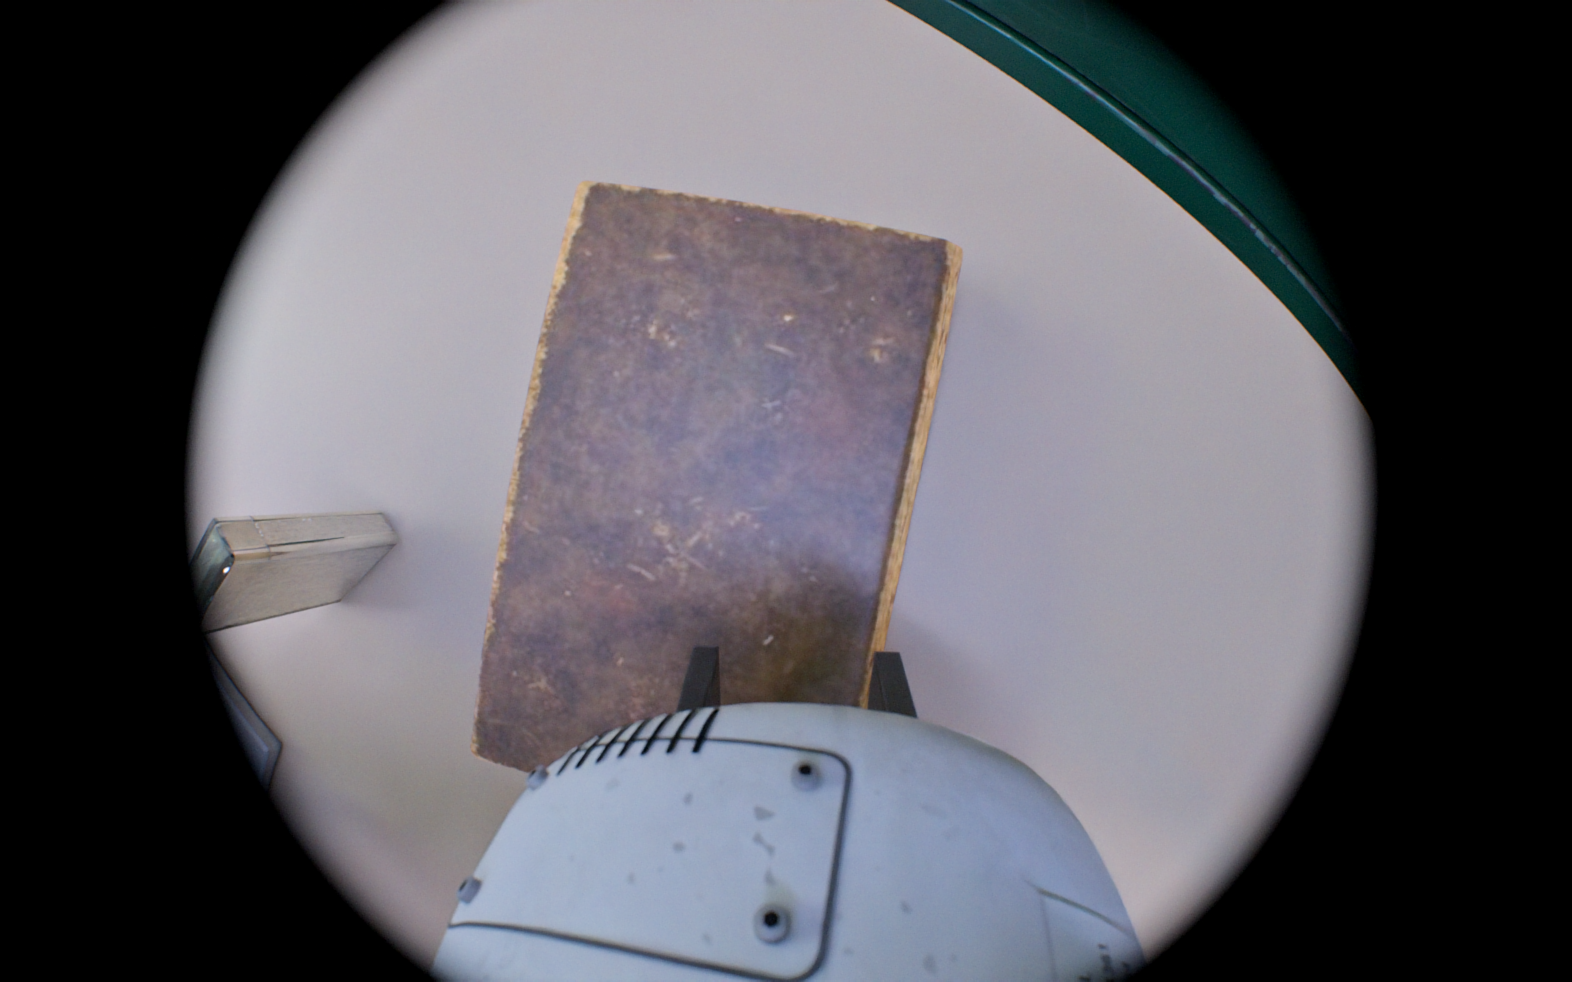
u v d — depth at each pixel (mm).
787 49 172
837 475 142
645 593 144
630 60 174
